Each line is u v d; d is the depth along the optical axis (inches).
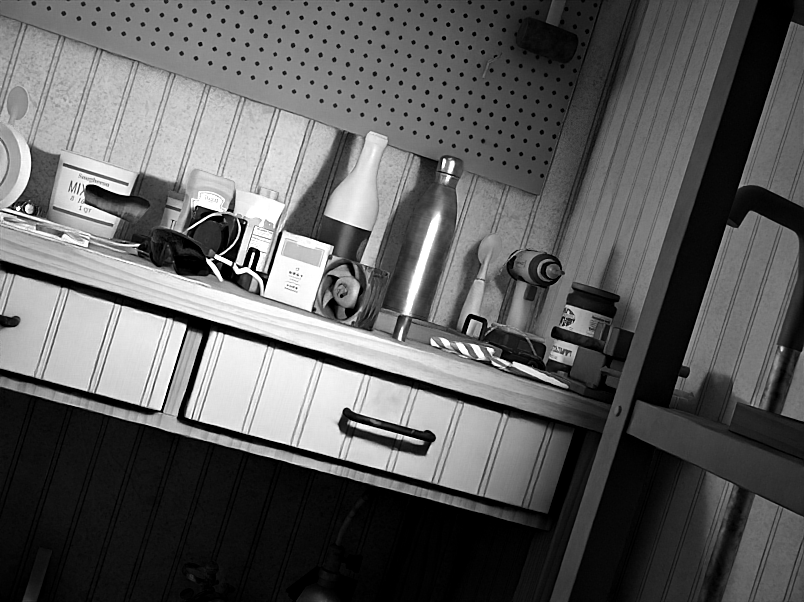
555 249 92.74
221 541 89.05
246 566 89.63
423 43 88.17
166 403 60.59
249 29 85.33
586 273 86.91
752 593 57.29
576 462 65.23
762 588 56.67
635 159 84.55
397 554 89.39
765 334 62.64
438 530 87.91
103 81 84.28
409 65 88.09
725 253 68.94
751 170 68.87
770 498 32.27
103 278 57.63
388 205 89.55
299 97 86.54
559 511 65.43
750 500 53.70
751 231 66.93
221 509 88.83
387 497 91.56
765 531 57.73
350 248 77.14
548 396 63.17
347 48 86.98
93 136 84.46
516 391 62.75
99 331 58.89
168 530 88.11
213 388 60.37
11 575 85.92
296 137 87.59
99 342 58.94
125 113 84.80
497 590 85.62
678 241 41.20
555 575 65.45
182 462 87.89
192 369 60.75
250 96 85.77
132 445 86.98
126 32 83.51
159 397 59.82
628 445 41.23
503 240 91.76
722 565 53.67
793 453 34.81
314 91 86.74
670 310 41.13
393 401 62.49
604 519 41.29
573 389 65.79
